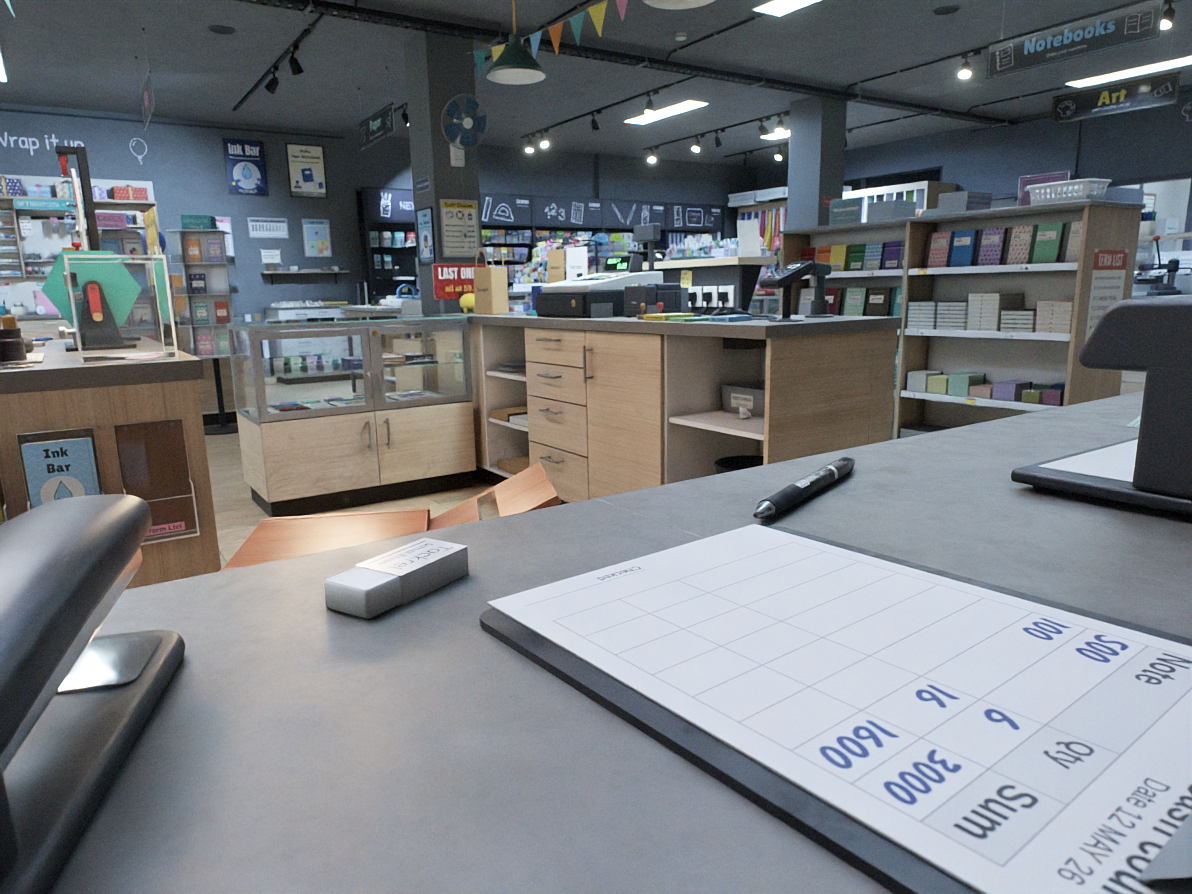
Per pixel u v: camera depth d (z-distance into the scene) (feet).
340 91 25.524
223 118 28.954
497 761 0.647
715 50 22.069
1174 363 1.206
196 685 0.787
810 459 1.735
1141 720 0.660
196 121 29.038
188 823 0.580
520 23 19.456
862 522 1.270
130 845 0.558
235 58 21.740
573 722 0.703
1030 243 11.689
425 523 2.703
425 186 20.719
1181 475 1.218
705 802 0.590
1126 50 23.035
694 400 9.428
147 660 0.780
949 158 34.768
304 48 21.009
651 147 36.750
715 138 33.129
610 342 9.868
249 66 22.524
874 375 8.679
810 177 28.249
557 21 19.376
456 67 20.102
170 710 0.740
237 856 0.544
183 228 18.802
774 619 0.876
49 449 4.625
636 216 39.116
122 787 0.625
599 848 0.544
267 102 26.735
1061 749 0.622
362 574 0.978
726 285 10.539
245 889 0.514
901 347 13.283
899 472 1.597
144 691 0.726
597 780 0.619
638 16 19.159
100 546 0.655
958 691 0.713
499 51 19.185
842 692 0.716
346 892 0.509
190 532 5.179
